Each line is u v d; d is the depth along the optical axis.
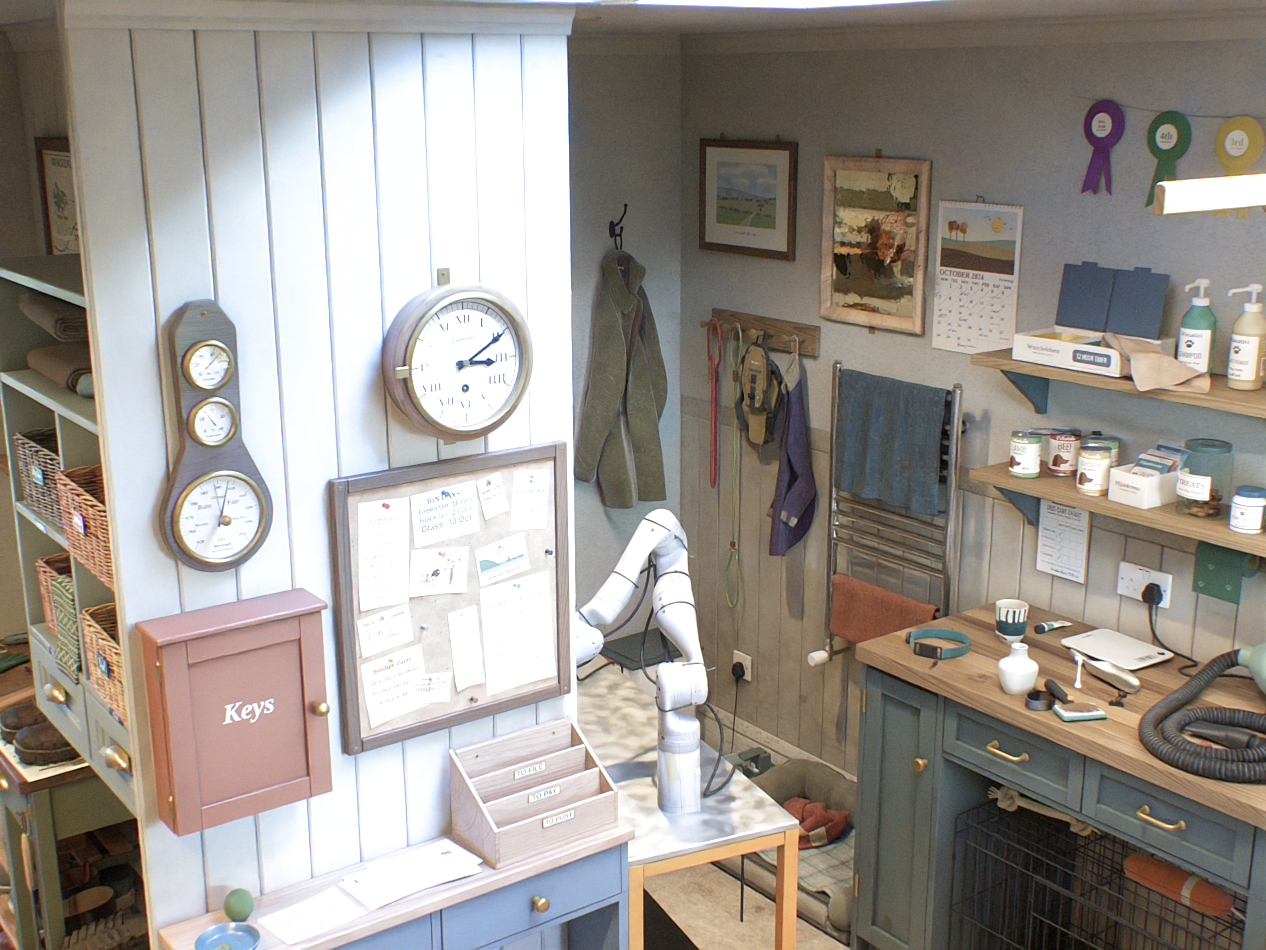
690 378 5.037
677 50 4.781
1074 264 3.633
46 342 2.931
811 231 4.453
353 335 2.479
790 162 4.448
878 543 4.437
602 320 4.758
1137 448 3.654
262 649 2.406
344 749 2.634
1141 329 3.491
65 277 2.576
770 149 4.517
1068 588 3.893
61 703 2.885
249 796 2.440
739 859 4.356
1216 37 3.308
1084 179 3.653
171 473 2.333
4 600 3.904
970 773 3.666
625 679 3.975
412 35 2.428
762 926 4.137
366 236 2.455
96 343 2.235
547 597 2.812
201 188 2.277
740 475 4.906
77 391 2.624
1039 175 3.758
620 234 4.751
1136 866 3.313
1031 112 3.747
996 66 3.812
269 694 2.430
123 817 3.279
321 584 2.541
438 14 2.429
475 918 2.653
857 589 4.381
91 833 4.087
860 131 4.228
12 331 2.889
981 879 3.786
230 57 2.261
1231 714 3.230
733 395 4.869
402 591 2.622
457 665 2.723
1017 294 3.868
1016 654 3.390
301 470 2.475
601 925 2.924
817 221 4.425
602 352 4.772
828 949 4.025
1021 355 3.592
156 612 2.378
